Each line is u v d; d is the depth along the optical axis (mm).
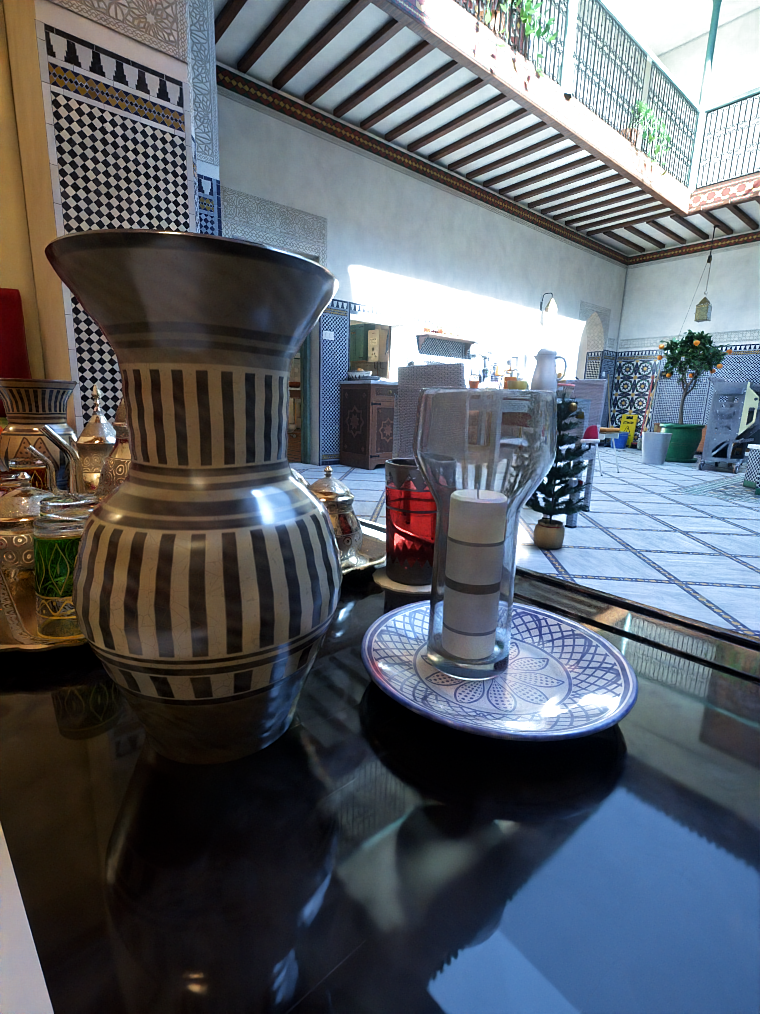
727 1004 152
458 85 4220
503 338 6817
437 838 207
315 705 295
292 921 173
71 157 1464
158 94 1575
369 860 196
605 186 6059
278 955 162
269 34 3625
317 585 234
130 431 225
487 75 4003
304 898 181
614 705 265
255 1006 148
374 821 215
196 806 220
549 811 223
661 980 158
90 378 1598
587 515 3213
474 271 6218
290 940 167
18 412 802
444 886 187
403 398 2593
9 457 796
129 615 201
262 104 4205
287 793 229
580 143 4992
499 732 237
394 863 195
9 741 257
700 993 155
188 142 1655
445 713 257
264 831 208
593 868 196
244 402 218
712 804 229
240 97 4083
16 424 809
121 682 225
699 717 294
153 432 215
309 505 246
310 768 244
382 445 5089
